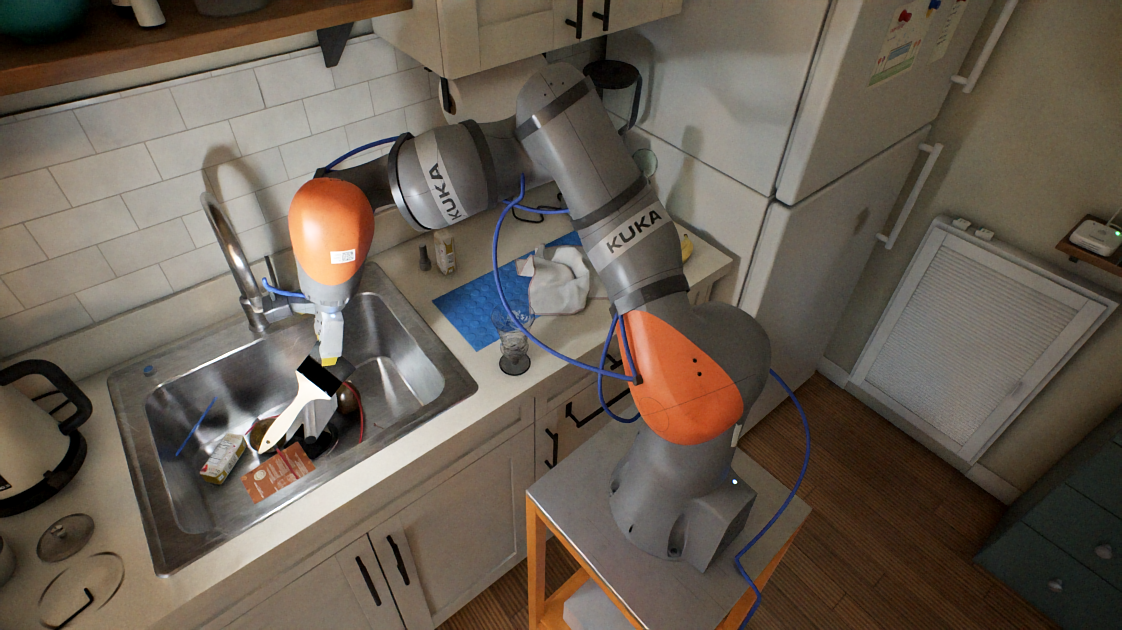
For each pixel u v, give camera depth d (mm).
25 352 1101
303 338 1335
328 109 1224
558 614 1534
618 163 787
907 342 2002
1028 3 1452
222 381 1258
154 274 1178
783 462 2125
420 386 1359
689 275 1430
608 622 1422
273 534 952
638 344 795
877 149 1473
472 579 1611
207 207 985
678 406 764
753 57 1246
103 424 1108
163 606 871
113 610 868
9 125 922
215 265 1248
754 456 2143
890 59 1238
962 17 1368
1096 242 1383
